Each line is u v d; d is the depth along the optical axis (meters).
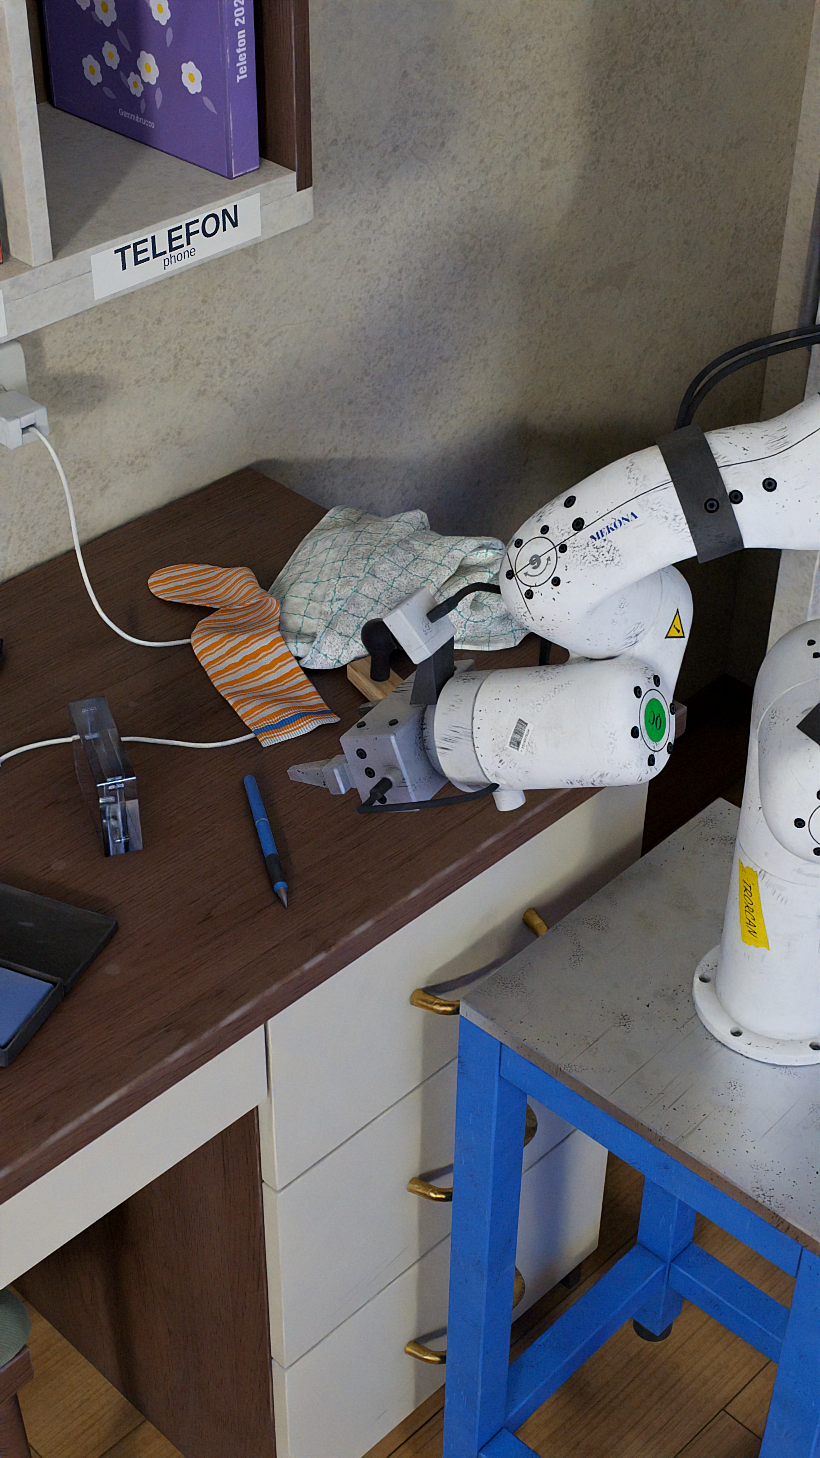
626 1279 1.886
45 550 1.741
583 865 1.605
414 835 1.441
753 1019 1.389
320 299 1.851
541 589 1.134
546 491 2.261
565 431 2.235
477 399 2.092
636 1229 2.103
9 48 1.205
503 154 1.946
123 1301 1.822
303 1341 1.625
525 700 1.181
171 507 1.792
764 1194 1.295
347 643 1.583
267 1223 1.523
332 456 1.964
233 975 1.328
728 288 2.346
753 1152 1.322
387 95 1.794
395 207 1.868
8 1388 1.519
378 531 1.682
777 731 1.204
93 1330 1.917
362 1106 1.521
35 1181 1.260
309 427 1.920
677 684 2.696
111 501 1.773
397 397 1.995
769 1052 1.380
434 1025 1.545
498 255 2.010
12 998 1.286
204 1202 1.587
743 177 2.264
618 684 1.152
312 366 1.884
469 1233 1.575
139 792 1.477
